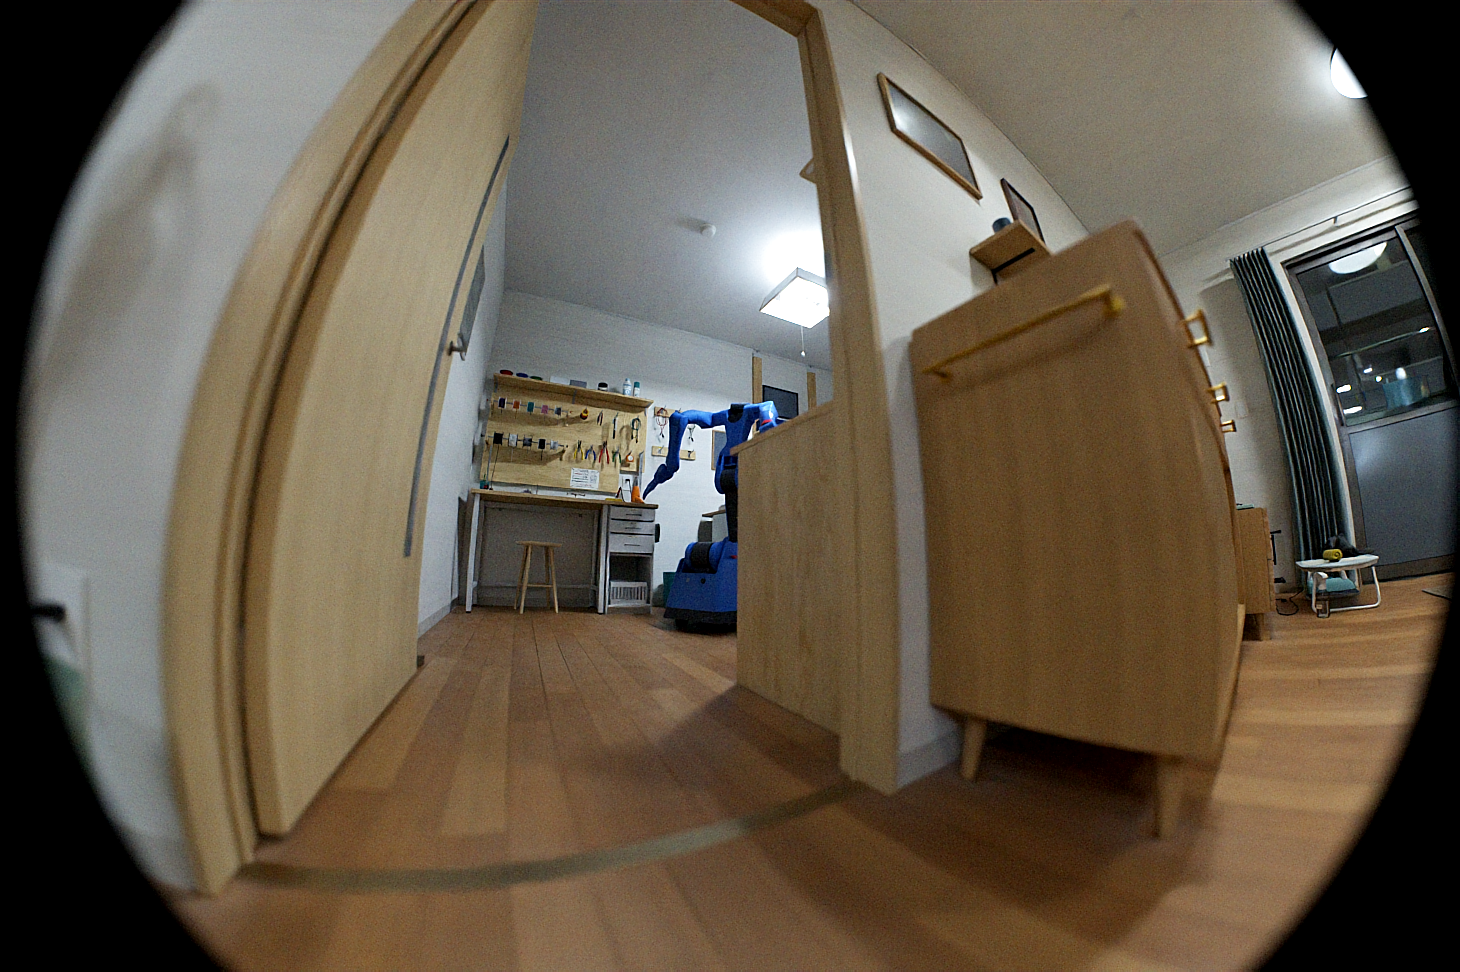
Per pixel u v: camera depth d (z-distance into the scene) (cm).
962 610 59.5
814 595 92.0
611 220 235.4
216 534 27.2
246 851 21.4
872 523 66.0
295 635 37.9
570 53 133.7
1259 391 166.7
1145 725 34.4
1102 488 43.8
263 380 32.5
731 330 368.2
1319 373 133.9
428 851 34.5
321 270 40.3
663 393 348.0
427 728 67.5
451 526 208.9
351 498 55.8
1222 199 159.0
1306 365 135.2
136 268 20.7
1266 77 83.4
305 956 14.9
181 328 24.0
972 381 62.3
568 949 25.5
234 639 29.0
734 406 268.6
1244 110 104.3
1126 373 41.8
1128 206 188.0
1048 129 155.0
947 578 62.8
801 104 162.3
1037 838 38.0
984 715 52.9
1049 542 49.2
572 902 31.7
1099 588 42.6
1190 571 33.7
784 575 103.2
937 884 33.9
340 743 46.9
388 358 65.0
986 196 120.2
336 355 45.1
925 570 66.7
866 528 67.0
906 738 58.5
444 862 33.5
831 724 81.1
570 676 116.4
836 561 87.0
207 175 25.0
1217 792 33.6
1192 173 151.3
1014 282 56.1
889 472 65.1
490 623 191.5
